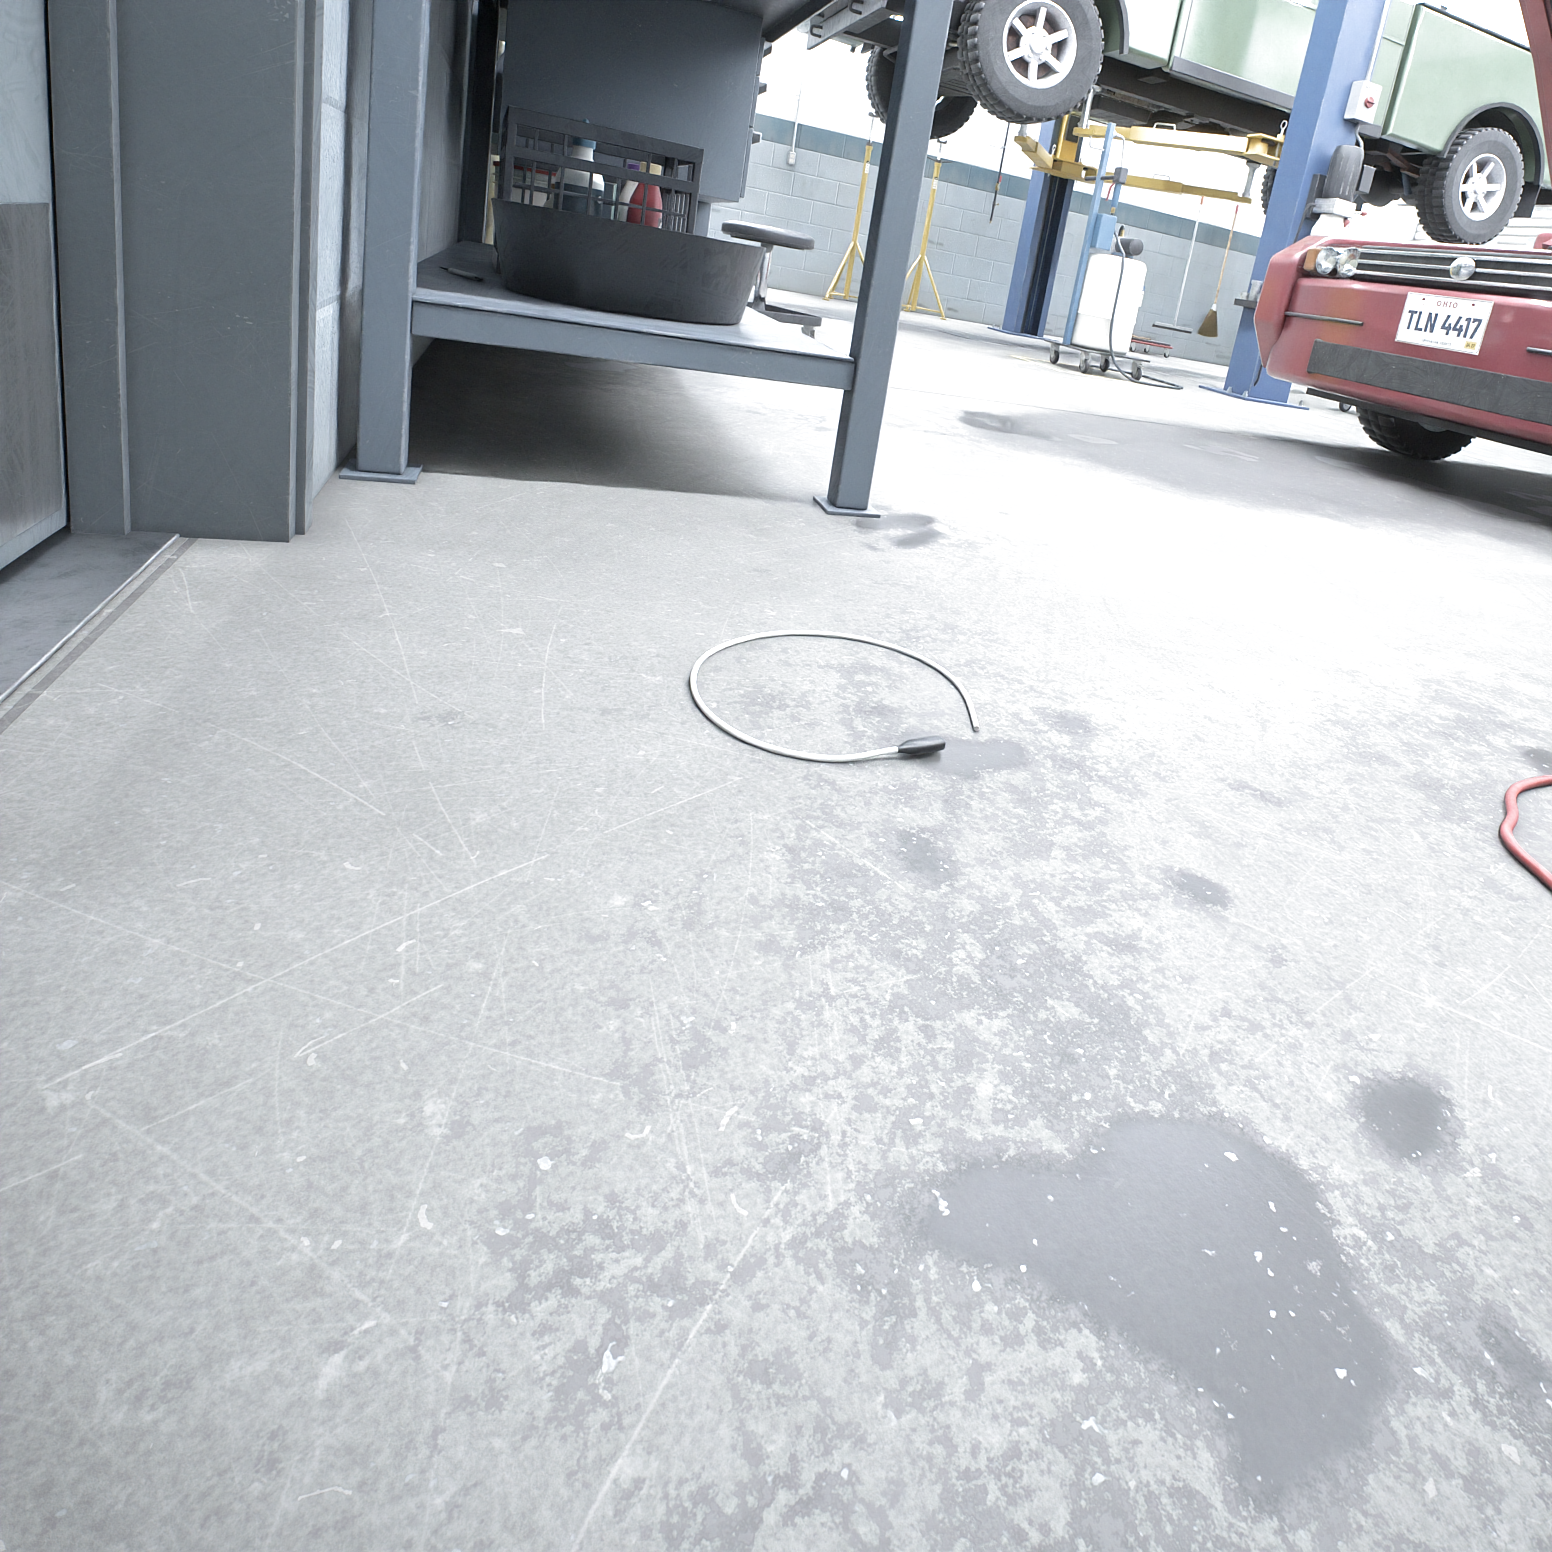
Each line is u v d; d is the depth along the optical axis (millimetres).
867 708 790
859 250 8391
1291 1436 316
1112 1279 357
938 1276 346
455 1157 356
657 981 460
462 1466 269
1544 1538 300
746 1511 271
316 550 893
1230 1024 503
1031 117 5388
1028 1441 301
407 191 1066
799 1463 284
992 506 1609
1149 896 604
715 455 1598
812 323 3555
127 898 446
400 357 1112
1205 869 646
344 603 795
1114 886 608
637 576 985
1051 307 9692
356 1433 271
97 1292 292
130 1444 258
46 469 772
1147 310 10133
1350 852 703
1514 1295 380
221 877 470
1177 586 1334
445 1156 355
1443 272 2875
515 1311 310
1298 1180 415
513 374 1991
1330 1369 339
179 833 495
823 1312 327
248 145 800
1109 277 5147
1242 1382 330
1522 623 1496
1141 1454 303
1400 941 604
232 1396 274
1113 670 976
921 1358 319
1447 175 6664
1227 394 5663
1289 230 5419
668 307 1364
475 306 1131
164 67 764
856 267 8809
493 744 633
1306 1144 435
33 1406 261
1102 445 2577
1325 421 5094
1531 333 2577
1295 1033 505
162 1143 340
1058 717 841
